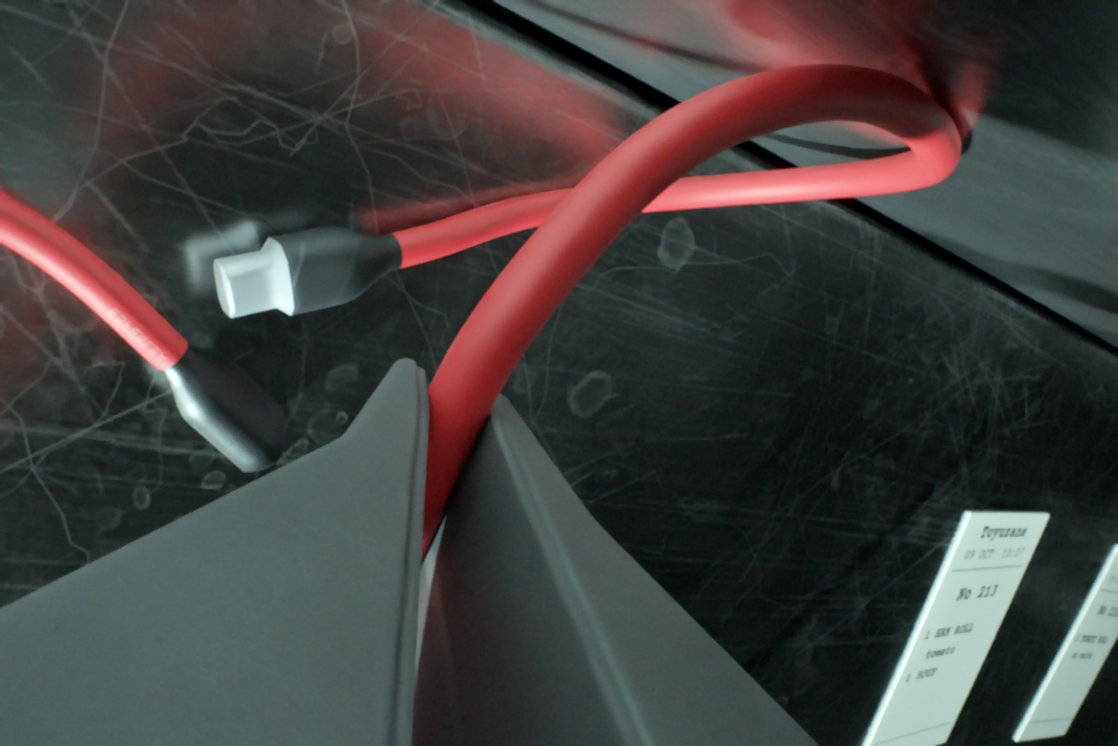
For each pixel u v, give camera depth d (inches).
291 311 6.40
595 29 6.51
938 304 11.84
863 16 4.12
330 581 2.05
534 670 2.55
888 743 15.87
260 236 6.52
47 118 5.50
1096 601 19.68
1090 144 4.69
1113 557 19.34
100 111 5.66
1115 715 24.33
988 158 5.87
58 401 6.13
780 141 8.26
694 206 7.92
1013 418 14.25
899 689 15.31
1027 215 7.23
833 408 11.30
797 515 11.69
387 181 6.92
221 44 5.92
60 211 5.73
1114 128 4.28
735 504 10.85
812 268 10.12
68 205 5.74
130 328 5.85
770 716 2.35
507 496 3.23
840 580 12.92
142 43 5.65
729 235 9.20
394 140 6.83
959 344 12.50
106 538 6.66
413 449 3.01
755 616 11.98
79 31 5.43
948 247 11.14
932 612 14.95
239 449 6.44
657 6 5.29
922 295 11.55
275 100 6.24
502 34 7.05
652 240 8.64
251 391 6.56
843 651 13.75
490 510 3.34
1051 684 19.93
